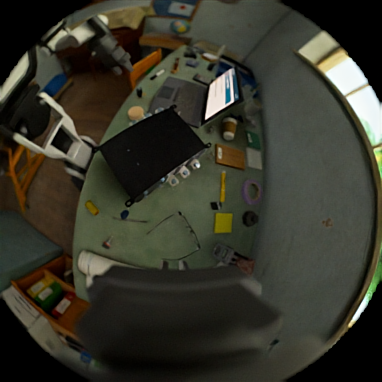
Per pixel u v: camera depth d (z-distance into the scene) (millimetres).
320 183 275
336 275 108
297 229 339
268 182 566
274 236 440
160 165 310
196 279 61
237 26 431
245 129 569
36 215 711
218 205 415
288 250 345
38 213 728
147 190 316
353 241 94
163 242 402
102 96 1086
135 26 392
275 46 363
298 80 308
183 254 414
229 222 465
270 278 364
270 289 334
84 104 1007
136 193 285
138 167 294
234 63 694
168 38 672
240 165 506
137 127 305
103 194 366
